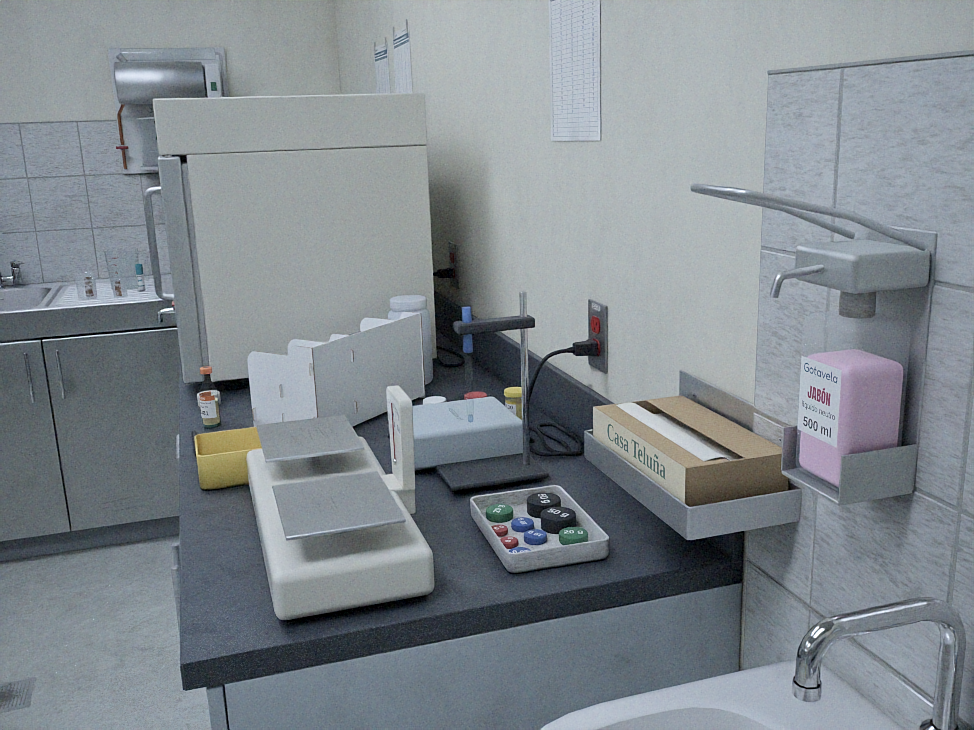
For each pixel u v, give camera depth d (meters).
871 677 0.993
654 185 1.348
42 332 3.147
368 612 1.113
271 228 1.989
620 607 1.179
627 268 1.461
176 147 1.896
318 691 1.077
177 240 1.937
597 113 1.500
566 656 1.171
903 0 0.857
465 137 2.213
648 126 1.347
